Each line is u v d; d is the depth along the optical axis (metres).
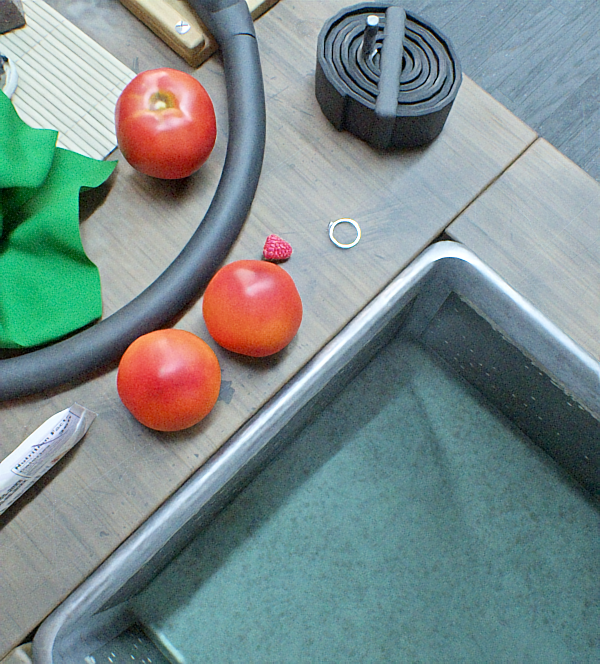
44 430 0.341
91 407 0.387
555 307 0.406
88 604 0.350
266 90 0.444
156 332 0.359
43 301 0.398
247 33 0.439
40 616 0.357
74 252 0.398
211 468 0.367
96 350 0.374
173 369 0.341
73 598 0.349
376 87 0.402
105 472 0.377
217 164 0.429
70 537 0.368
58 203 0.392
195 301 0.405
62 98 0.437
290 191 0.425
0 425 0.384
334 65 0.409
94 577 0.352
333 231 0.418
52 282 0.405
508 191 0.426
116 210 0.420
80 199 0.422
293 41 0.455
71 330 0.390
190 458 0.380
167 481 0.376
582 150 1.426
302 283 0.408
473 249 0.415
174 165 0.387
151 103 0.380
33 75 0.441
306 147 0.433
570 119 1.445
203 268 0.389
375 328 0.405
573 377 0.400
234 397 0.389
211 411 0.387
